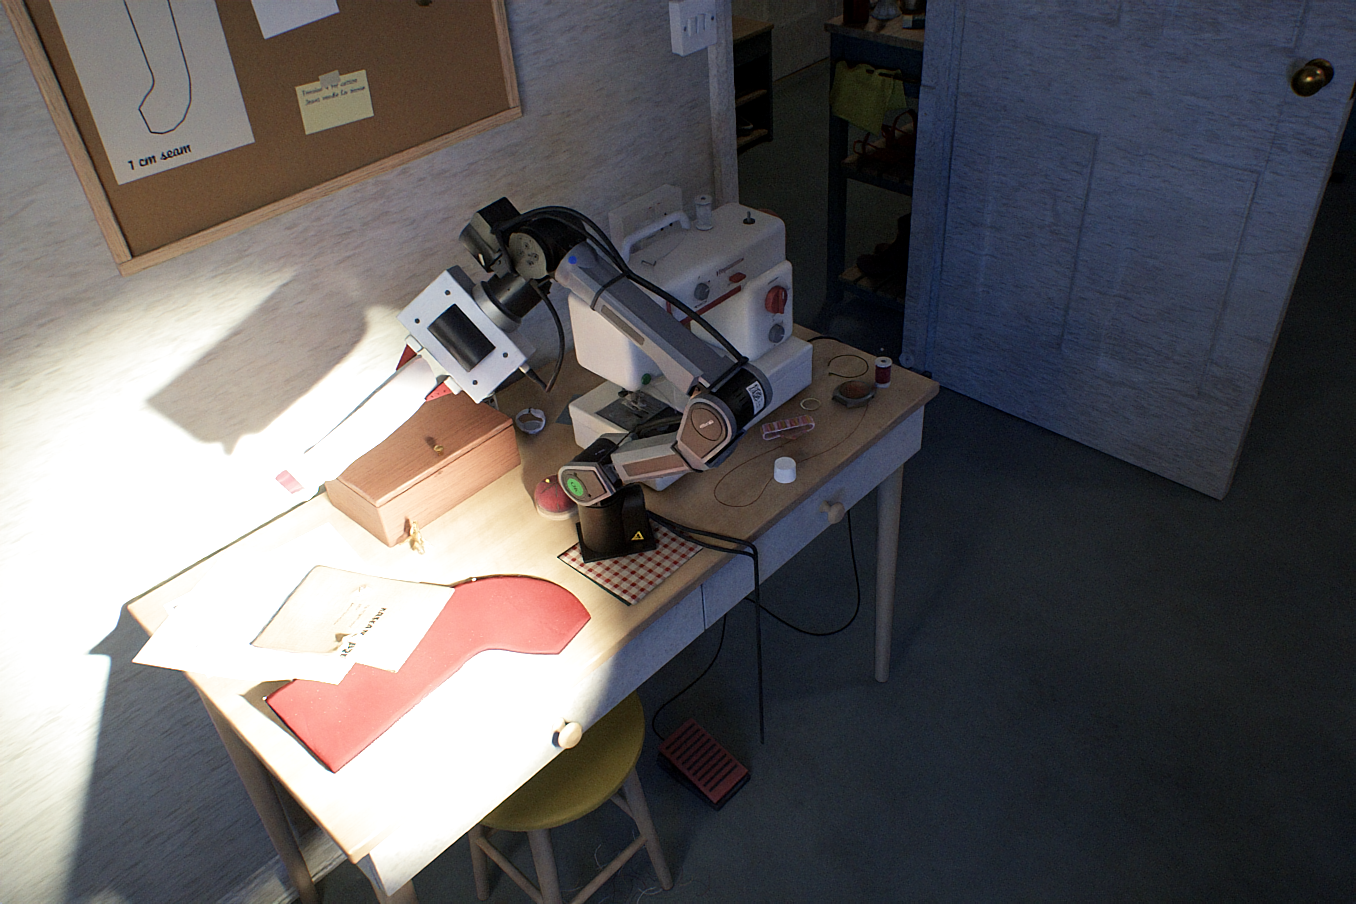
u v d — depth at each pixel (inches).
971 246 104.94
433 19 56.48
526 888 65.53
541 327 71.43
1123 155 89.77
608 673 53.67
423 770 47.00
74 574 54.32
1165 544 95.72
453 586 55.56
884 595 79.00
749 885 72.81
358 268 59.43
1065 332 102.23
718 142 76.20
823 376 68.84
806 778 79.13
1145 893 70.53
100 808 60.92
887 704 83.93
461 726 48.75
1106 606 90.42
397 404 49.63
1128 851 72.93
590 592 54.93
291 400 59.60
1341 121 77.23
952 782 78.05
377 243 59.69
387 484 57.59
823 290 134.98
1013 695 83.81
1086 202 94.32
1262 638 86.62
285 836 68.28
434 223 61.95
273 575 57.43
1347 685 82.46
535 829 57.92
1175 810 75.11
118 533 55.19
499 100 61.52
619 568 56.04
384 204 59.05
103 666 57.54
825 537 99.36
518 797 58.89
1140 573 93.14
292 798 71.65
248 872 71.35
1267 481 101.39
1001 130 96.99
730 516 58.81
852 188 157.76
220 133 50.68
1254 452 104.83
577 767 60.19
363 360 62.07
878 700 84.29
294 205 54.61
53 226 47.30
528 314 70.11
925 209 108.36
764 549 60.34
